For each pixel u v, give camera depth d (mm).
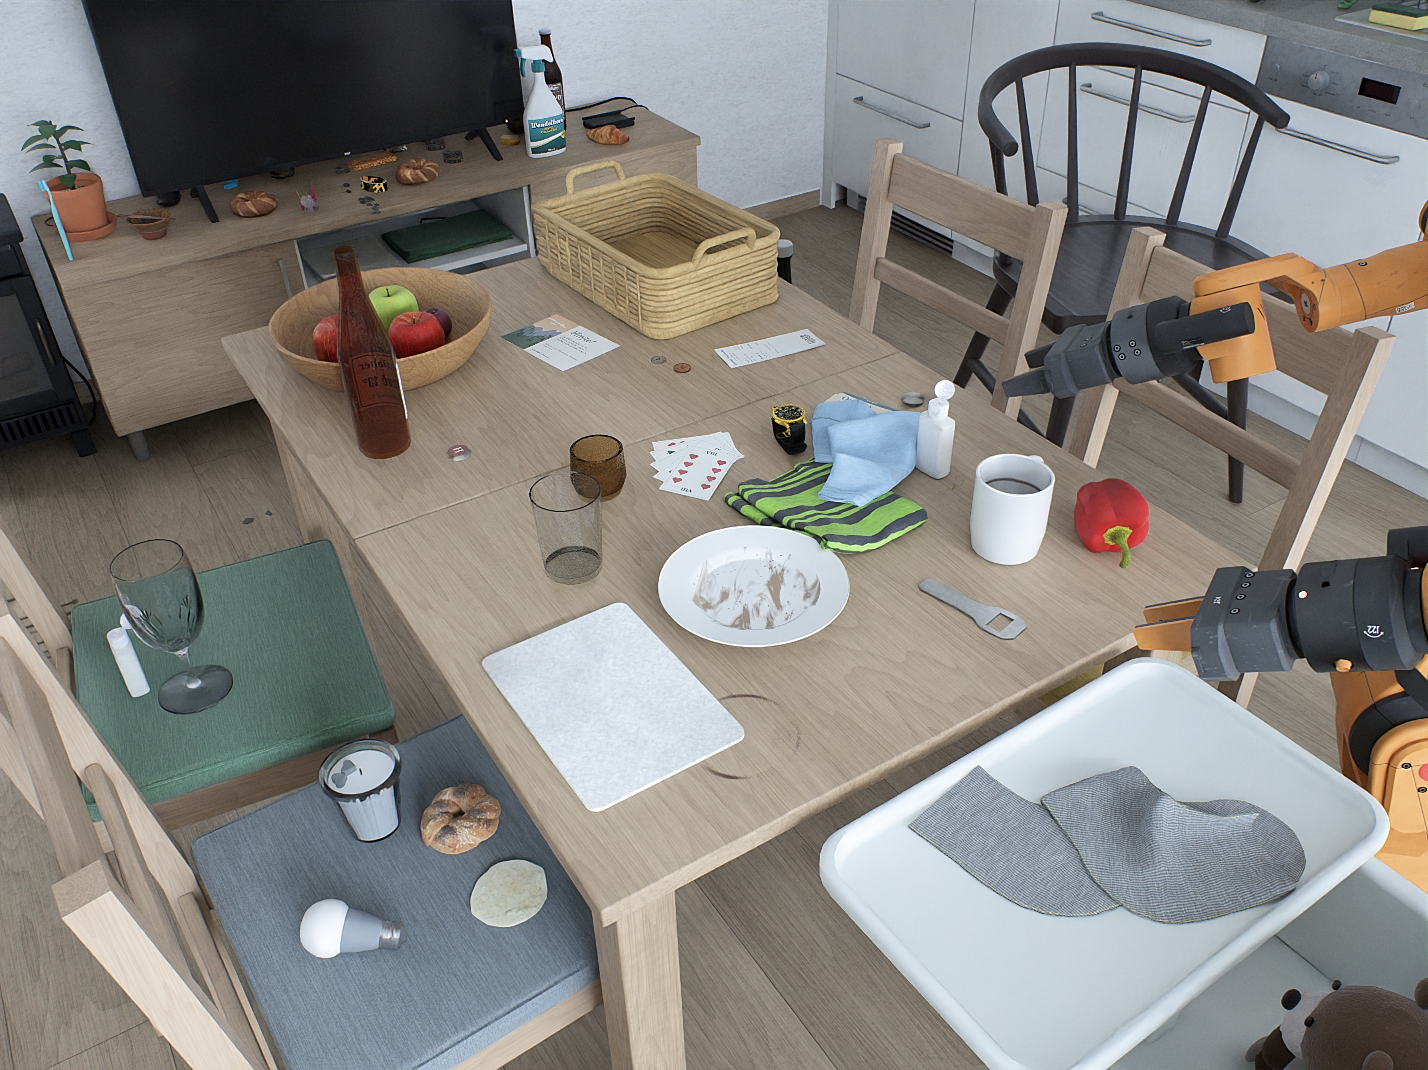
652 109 3612
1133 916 956
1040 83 3137
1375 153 2452
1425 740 1235
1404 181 2421
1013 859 1000
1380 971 1026
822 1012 1703
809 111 3924
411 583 1299
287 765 1539
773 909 1843
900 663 1182
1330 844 1009
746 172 3910
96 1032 1700
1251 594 982
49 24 2694
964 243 3590
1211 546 1324
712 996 1726
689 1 3502
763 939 1800
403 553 1343
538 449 1511
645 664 1182
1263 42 2577
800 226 3994
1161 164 2902
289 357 1593
